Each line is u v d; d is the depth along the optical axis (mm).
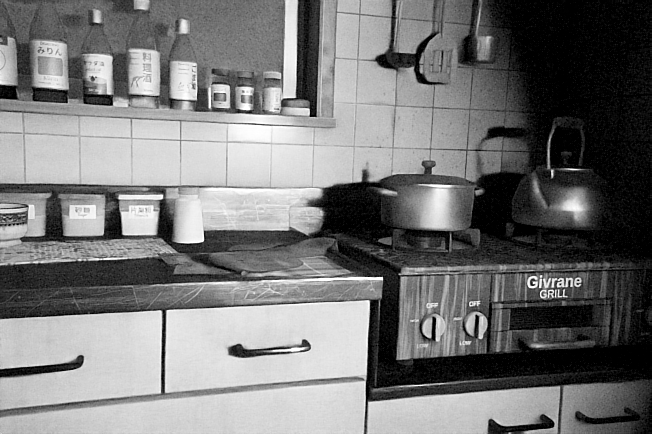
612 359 1216
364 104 1529
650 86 1422
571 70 1655
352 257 1281
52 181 1346
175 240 1254
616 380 1163
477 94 1616
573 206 1284
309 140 1500
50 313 856
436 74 1517
